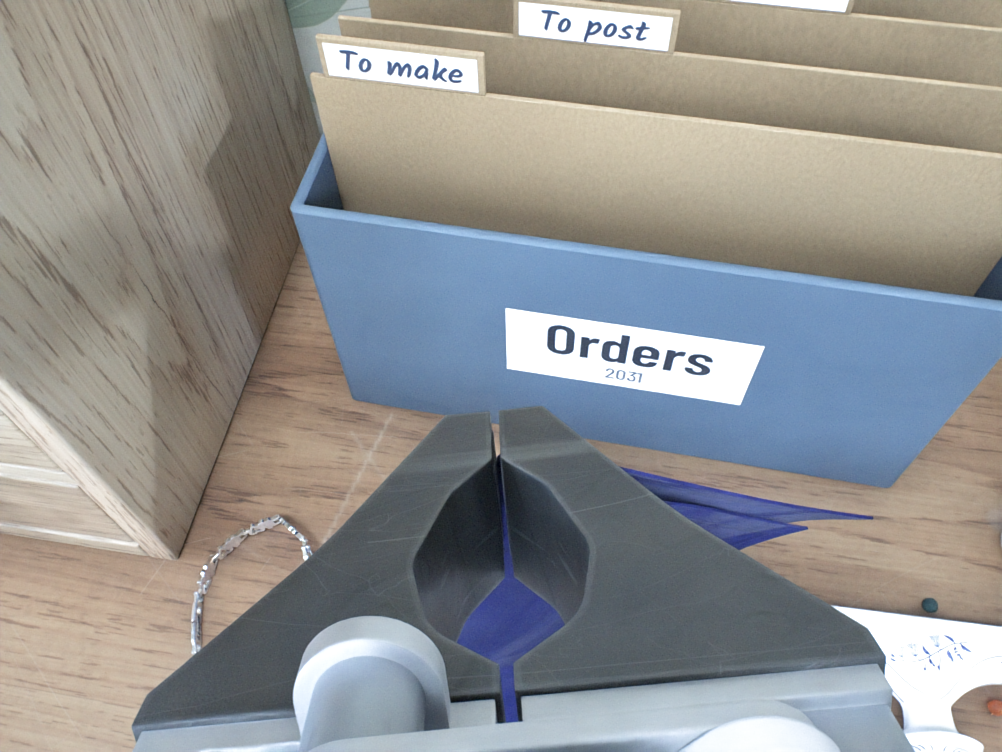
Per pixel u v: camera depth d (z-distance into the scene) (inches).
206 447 14.37
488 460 5.94
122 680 12.91
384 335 13.38
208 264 13.58
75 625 13.37
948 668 12.00
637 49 11.00
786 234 11.57
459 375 13.94
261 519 13.77
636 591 4.44
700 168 10.90
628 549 4.79
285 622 4.46
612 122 10.57
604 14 10.67
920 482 14.36
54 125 9.49
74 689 12.86
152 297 12.02
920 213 10.81
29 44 8.94
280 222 16.28
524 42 11.25
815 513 8.06
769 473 14.51
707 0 11.53
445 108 10.91
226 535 14.11
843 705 3.72
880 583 13.46
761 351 11.80
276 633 4.39
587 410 14.07
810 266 11.99
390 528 5.23
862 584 13.46
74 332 10.34
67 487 11.85
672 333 11.85
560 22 10.88
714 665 3.88
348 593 4.65
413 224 11.10
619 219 11.96
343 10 15.17
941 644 12.11
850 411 12.60
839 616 4.10
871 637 3.95
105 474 11.42
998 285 11.11
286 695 3.96
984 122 10.89
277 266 16.42
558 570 5.68
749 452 14.17
